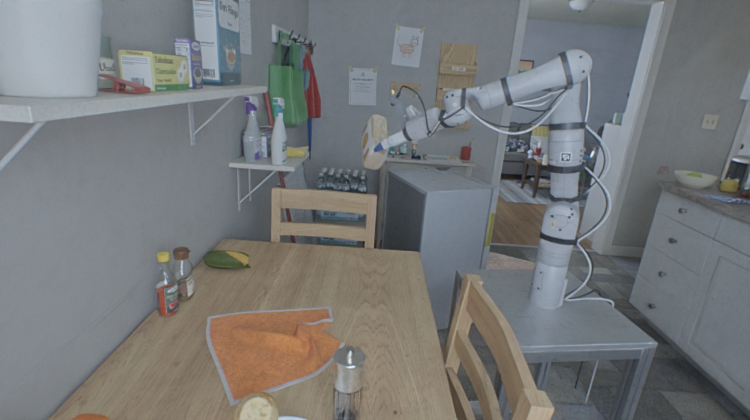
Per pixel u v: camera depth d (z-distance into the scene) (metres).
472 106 3.205
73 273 0.785
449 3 2.981
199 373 0.858
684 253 2.161
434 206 2.023
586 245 3.763
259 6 1.830
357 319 1.087
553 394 1.897
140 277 1.018
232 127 1.593
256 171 1.956
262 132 1.673
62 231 0.750
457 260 2.194
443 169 2.481
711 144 3.276
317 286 1.240
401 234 2.274
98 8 0.524
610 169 3.633
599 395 1.911
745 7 2.967
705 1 2.958
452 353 0.984
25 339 0.684
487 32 3.038
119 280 0.932
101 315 0.877
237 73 1.229
